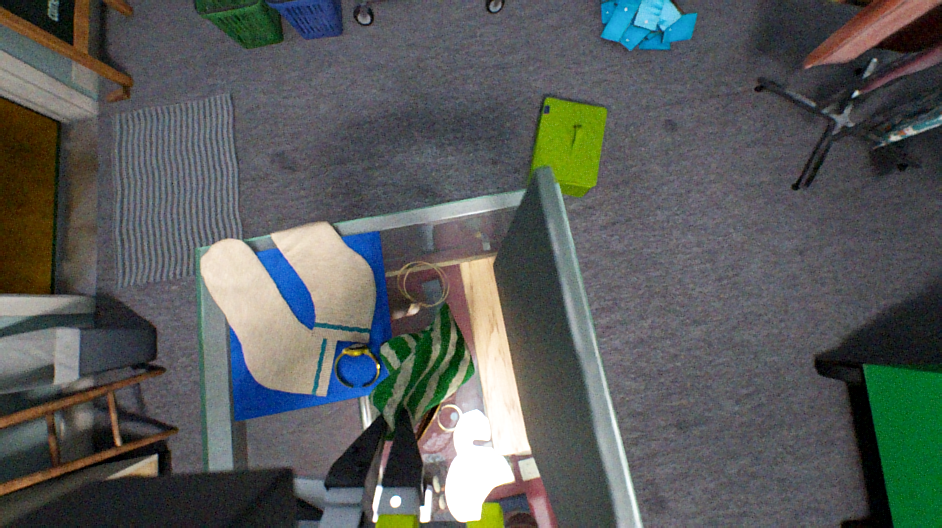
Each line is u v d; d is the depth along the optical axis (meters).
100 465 1.162
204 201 1.427
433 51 1.551
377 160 1.458
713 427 1.253
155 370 1.273
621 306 1.335
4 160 1.272
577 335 0.099
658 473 1.227
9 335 1.006
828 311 1.323
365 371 0.383
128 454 1.259
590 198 1.417
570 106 1.323
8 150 1.289
